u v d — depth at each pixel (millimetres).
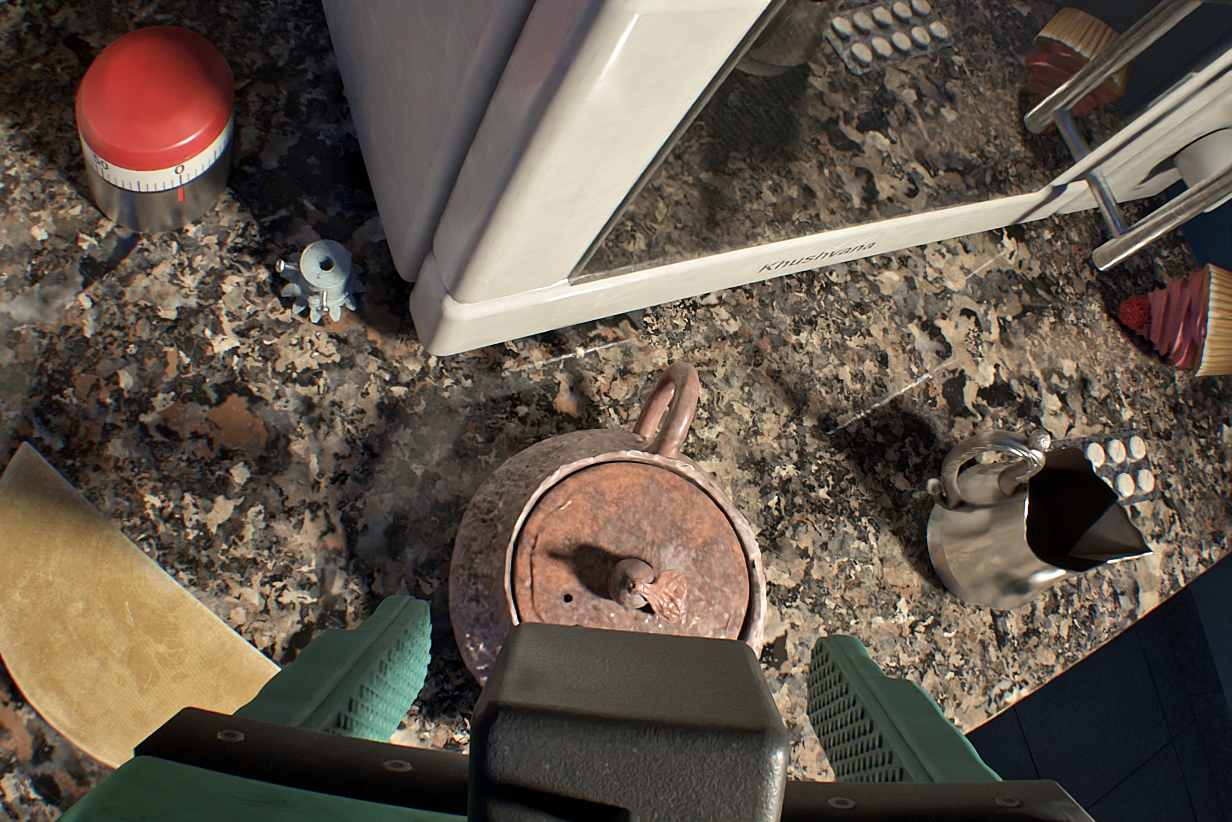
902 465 457
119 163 306
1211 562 524
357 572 348
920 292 496
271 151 386
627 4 195
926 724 191
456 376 388
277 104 394
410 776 122
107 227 348
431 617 354
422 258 356
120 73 306
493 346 398
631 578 314
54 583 277
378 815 107
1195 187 412
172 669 284
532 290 345
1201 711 1628
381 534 356
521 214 273
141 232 353
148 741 115
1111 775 1524
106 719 270
